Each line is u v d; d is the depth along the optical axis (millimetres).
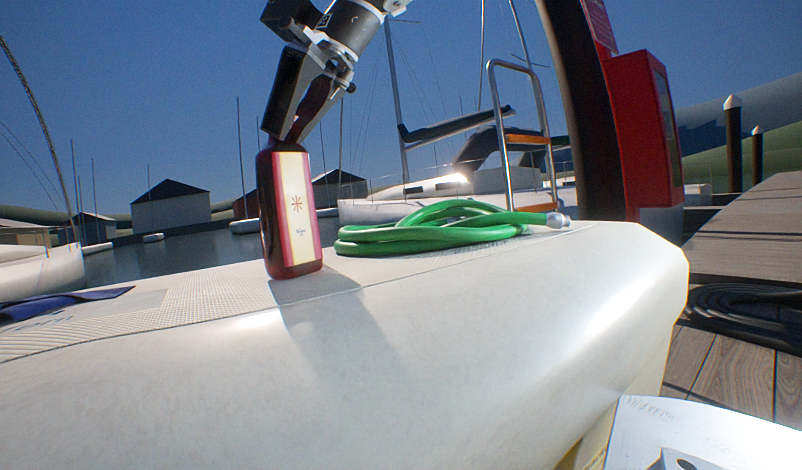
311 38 268
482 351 205
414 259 357
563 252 325
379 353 189
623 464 183
